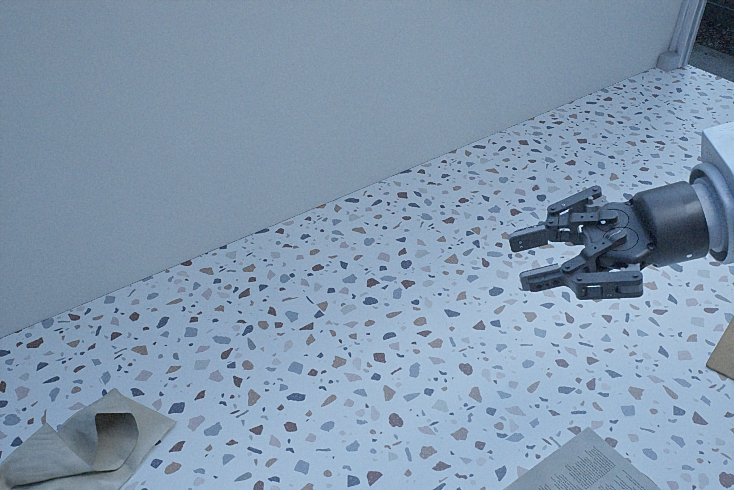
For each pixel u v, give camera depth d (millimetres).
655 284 1105
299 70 1092
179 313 1063
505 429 893
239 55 1015
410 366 977
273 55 1050
